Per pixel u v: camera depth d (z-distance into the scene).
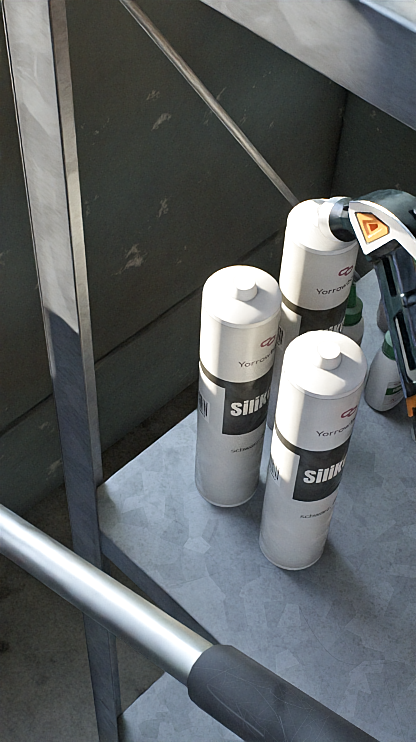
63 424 0.725
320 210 0.686
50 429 1.959
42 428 1.936
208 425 0.748
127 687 1.867
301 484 0.699
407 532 0.814
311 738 0.402
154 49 1.545
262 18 0.369
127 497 0.824
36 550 0.537
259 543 0.803
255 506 0.823
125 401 2.109
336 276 0.716
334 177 2.189
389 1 0.332
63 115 0.552
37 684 1.865
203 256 2.000
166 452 0.850
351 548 0.804
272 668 0.744
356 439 0.865
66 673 1.879
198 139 1.762
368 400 0.880
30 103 0.512
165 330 2.059
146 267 1.875
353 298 0.842
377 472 0.846
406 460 0.854
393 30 0.330
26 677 1.872
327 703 0.730
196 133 1.747
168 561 0.791
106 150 1.600
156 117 1.643
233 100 1.770
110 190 1.666
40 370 1.819
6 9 0.480
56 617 1.942
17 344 1.725
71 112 0.555
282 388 0.649
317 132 2.043
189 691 0.448
